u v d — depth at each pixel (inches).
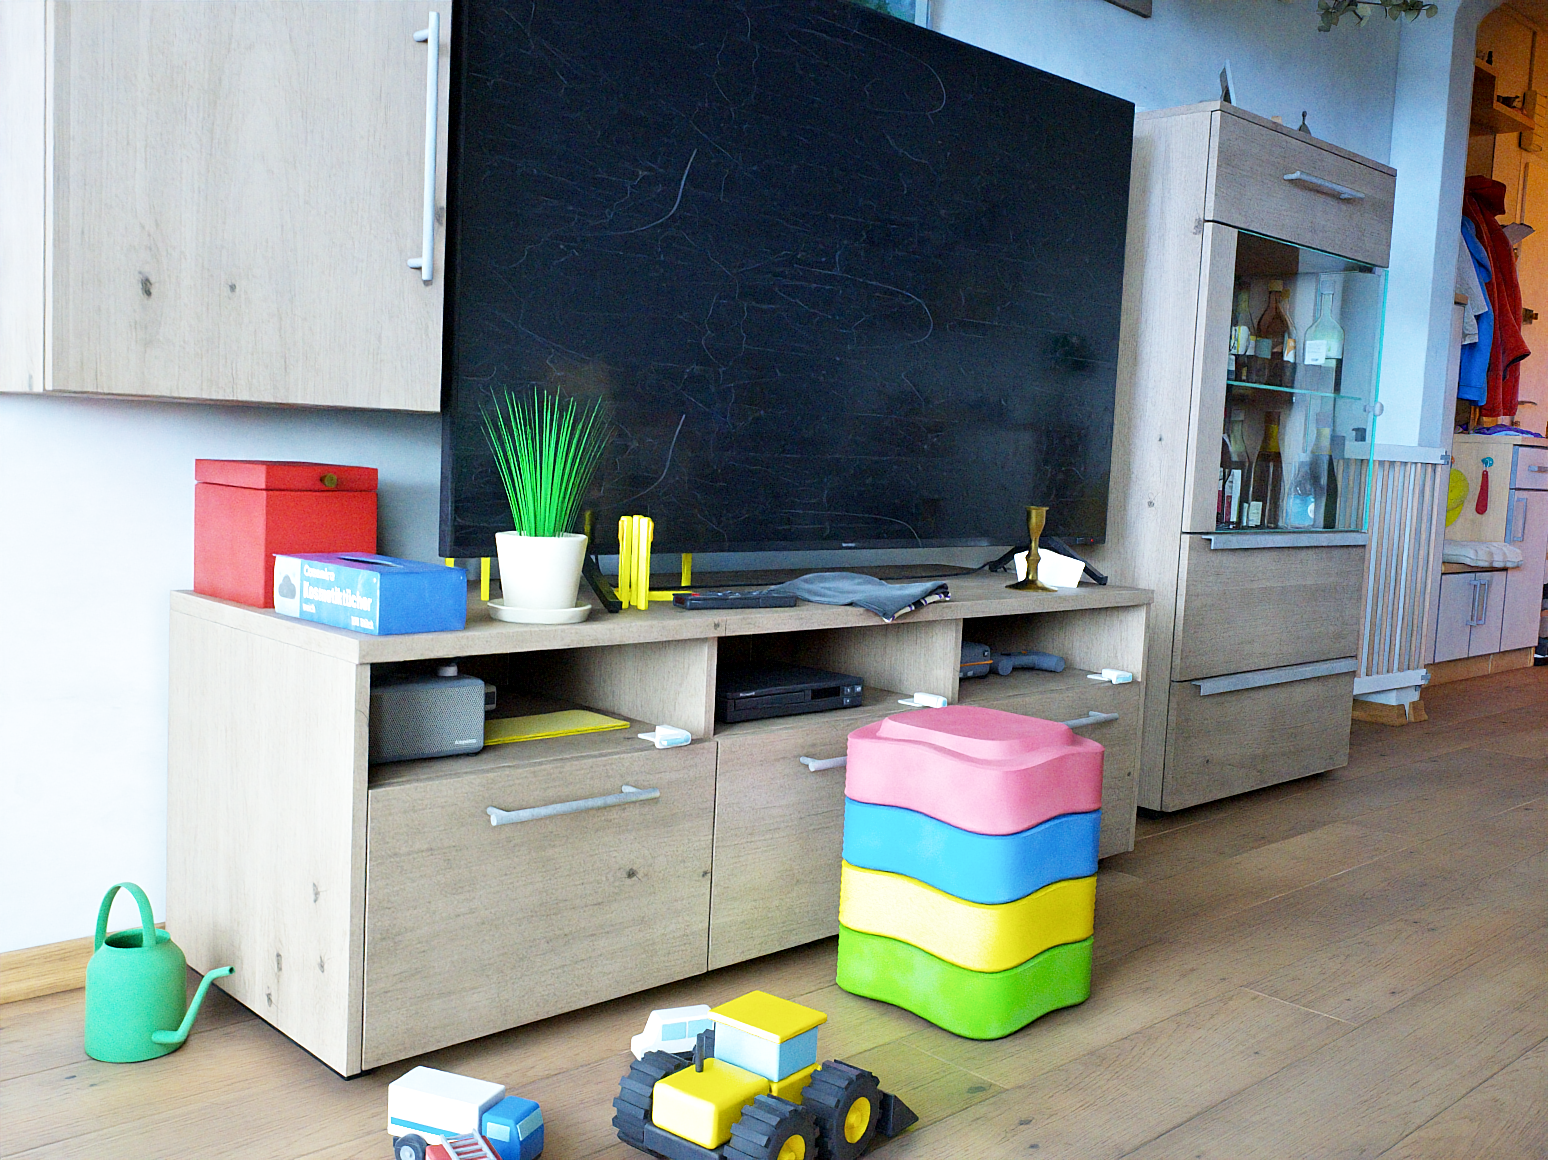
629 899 71.18
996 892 70.39
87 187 56.76
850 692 84.16
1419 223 162.78
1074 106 102.73
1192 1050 71.26
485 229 70.87
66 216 56.33
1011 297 99.88
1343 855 108.79
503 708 79.68
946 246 94.66
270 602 68.22
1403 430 164.66
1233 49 139.64
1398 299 164.68
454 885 64.12
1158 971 82.10
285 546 68.49
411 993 63.13
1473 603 204.31
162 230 58.88
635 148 76.63
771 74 82.73
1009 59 97.30
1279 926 91.21
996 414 99.98
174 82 58.65
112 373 58.07
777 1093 57.01
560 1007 68.87
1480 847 113.13
